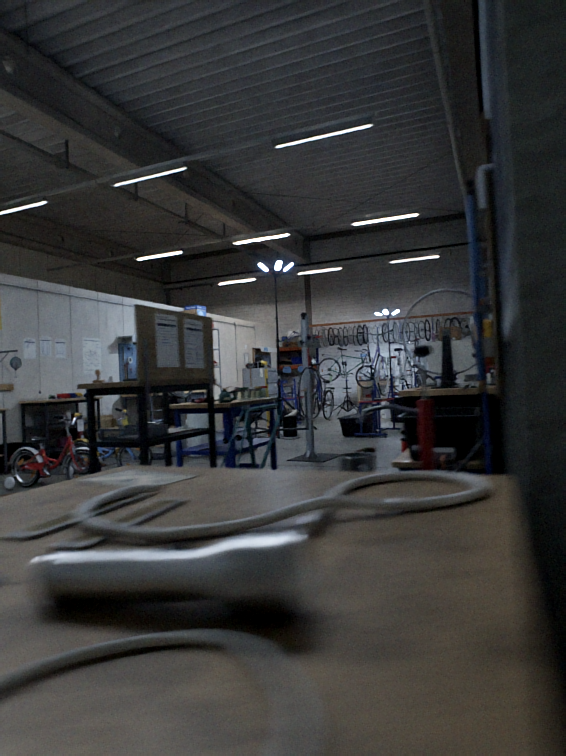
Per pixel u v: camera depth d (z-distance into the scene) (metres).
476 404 3.387
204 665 0.241
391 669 0.231
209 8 6.858
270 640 0.262
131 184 13.037
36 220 14.789
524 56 0.610
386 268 17.538
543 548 0.603
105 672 0.239
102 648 0.251
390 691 0.215
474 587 0.315
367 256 17.722
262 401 4.002
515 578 0.325
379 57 8.142
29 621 0.295
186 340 3.101
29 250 14.852
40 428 6.964
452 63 6.821
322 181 13.372
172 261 20.437
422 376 1.413
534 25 0.606
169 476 0.742
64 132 8.196
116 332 9.030
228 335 12.830
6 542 0.452
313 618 0.284
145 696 0.219
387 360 17.486
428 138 11.140
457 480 0.616
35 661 0.251
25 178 12.342
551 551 0.600
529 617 0.274
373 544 0.405
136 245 18.392
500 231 1.512
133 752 0.186
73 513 0.531
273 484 0.657
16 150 10.775
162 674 0.235
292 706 0.200
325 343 17.826
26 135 10.222
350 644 0.254
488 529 0.429
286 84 8.764
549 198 0.600
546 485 0.602
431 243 16.963
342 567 0.359
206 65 8.258
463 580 0.326
